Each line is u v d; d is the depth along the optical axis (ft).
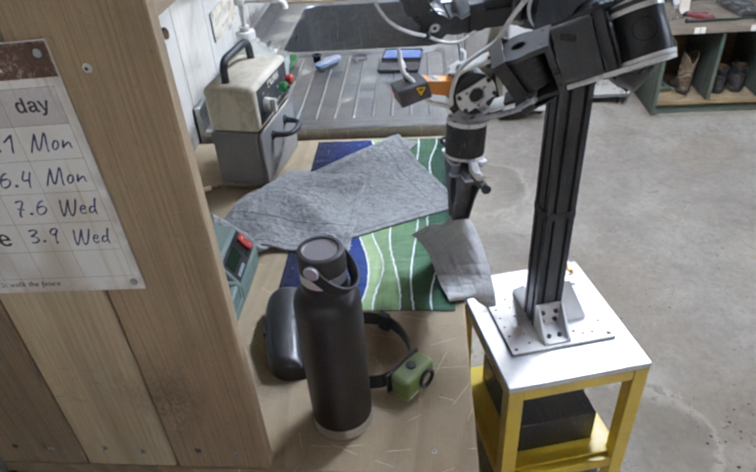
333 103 5.022
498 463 4.854
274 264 3.411
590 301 4.837
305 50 7.249
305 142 4.587
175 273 1.810
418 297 3.086
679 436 5.595
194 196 1.643
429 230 3.145
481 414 5.368
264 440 2.278
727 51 11.256
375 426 2.490
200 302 1.872
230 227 3.302
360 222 3.639
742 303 6.891
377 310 3.045
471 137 2.746
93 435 2.331
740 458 5.374
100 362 2.077
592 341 4.517
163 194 1.647
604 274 7.466
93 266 1.808
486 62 2.566
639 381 4.440
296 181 3.881
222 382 2.084
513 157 9.935
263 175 4.011
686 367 6.225
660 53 2.271
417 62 5.570
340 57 5.885
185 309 1.894
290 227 3.590
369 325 2.964
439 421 2.486
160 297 1.873
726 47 11.216
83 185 1.640
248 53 4.055
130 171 1.612
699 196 8.643
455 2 3.837
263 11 6.585
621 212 8.478
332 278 2.019
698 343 6.469
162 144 1.556
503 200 8.946
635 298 7.088
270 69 3.930
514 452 4.689
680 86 10.695
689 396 5.939
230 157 3.987
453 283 3.094
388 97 5.033
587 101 3.626
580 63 2.394
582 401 4.993
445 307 3.012
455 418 2.492
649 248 7.801
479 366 5.863
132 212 1.691
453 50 5.728
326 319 2.068
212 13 5.033
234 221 3.593
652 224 8.202
